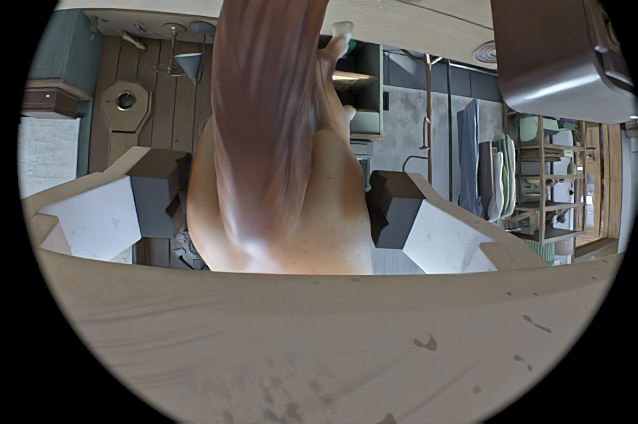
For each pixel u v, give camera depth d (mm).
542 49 281
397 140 2253
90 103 1492
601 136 4460
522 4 304
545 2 270
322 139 72
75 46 1235
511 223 2649
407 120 2295
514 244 54
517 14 313
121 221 55
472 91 2558
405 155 2270
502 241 54
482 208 2073
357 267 68
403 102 2292
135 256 1387
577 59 240
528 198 2755
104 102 1480
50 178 1417
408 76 2325
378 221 74
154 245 1586
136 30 1513
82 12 1237
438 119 2402
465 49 573
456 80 2500
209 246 59
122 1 393
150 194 57
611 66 212
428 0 408
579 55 237
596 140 4074
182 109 1684
